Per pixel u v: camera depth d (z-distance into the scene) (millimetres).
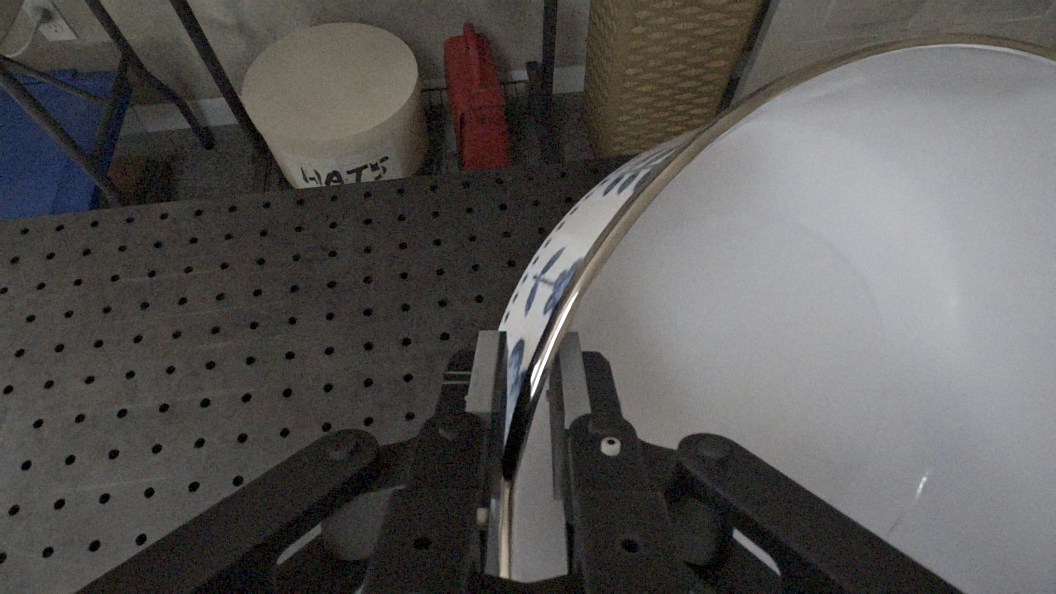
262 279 396
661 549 72
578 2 1473
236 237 414
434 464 94
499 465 115
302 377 361
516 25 1507
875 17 1430
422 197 432
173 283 395
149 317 382
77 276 397
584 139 1614
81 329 377
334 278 397
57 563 308
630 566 70
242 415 349
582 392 116
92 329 377
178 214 424
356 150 1173
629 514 78
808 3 1359
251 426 345
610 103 1319
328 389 366
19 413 349
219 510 85
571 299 121
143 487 328
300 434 343
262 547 80
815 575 77
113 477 330
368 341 373
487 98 1193
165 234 415
